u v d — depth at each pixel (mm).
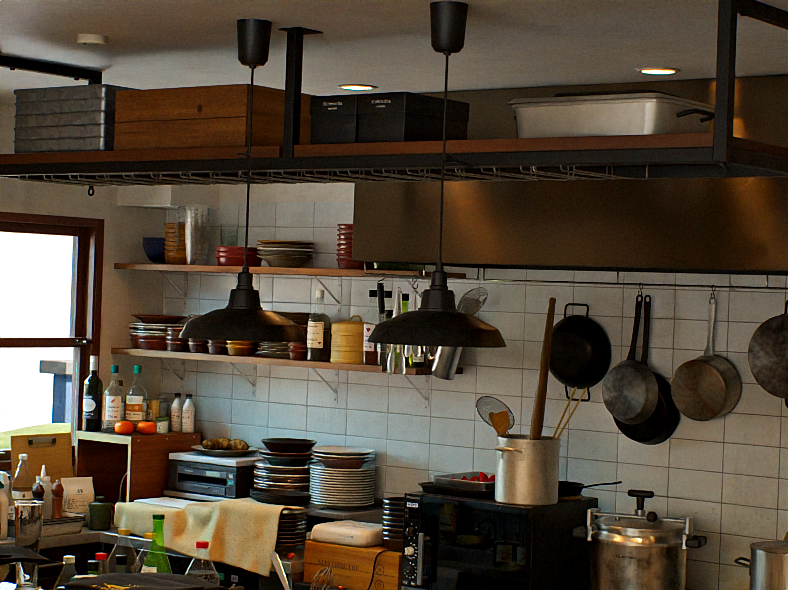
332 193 6784
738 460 5710
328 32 4359
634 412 5815
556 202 5264
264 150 4355
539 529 5577
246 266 4215
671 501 5857
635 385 5813
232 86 4471
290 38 4309
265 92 4496
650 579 5365
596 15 3950
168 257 7023
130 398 6946
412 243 5590
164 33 4477
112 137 4796
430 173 4147
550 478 5606
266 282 6979
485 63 4835
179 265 6871
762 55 4483
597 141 3771
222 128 4489
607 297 6024
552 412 6150
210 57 4916
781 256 4816
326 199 6802
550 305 5870
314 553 6097
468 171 4462
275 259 6645
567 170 4282
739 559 5261
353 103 4235
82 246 7038
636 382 5810
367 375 6656
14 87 5859
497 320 6300
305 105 4624
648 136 3695
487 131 5423
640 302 5892
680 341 5850
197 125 4543
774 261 4828
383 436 6603
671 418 5808
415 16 4058
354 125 4235
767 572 5092
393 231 5638
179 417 7054
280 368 6924
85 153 4751
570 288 6116
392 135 4162
